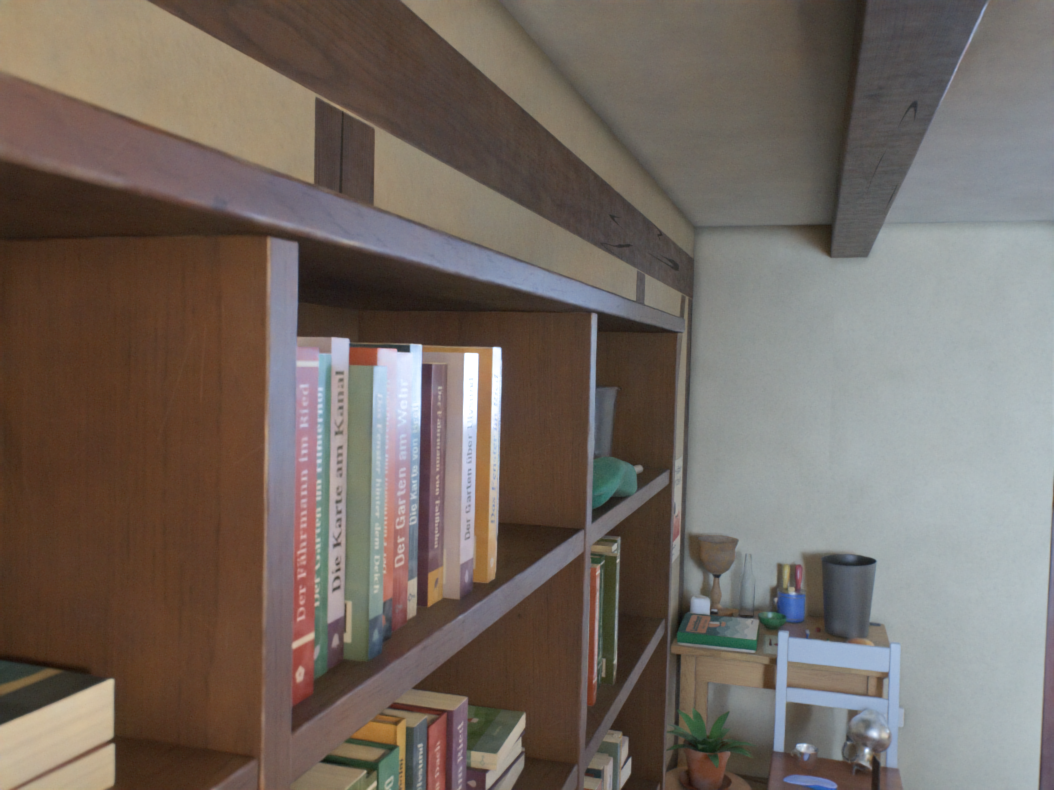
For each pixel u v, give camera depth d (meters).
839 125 2.373
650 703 1.699
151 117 0.786
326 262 0.556
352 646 0.582
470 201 1.506
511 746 0.990
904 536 3.989
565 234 2.073
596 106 2.252
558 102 1.979
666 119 2.356
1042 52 1.796
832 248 3.723
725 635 3.584
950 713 3.961
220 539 0.441
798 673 3.529
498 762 0.940
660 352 1.671
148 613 0.454
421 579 0.707
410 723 0.685
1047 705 3.854
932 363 3.933
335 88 1.076
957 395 3.909
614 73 1.991
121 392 0.454
